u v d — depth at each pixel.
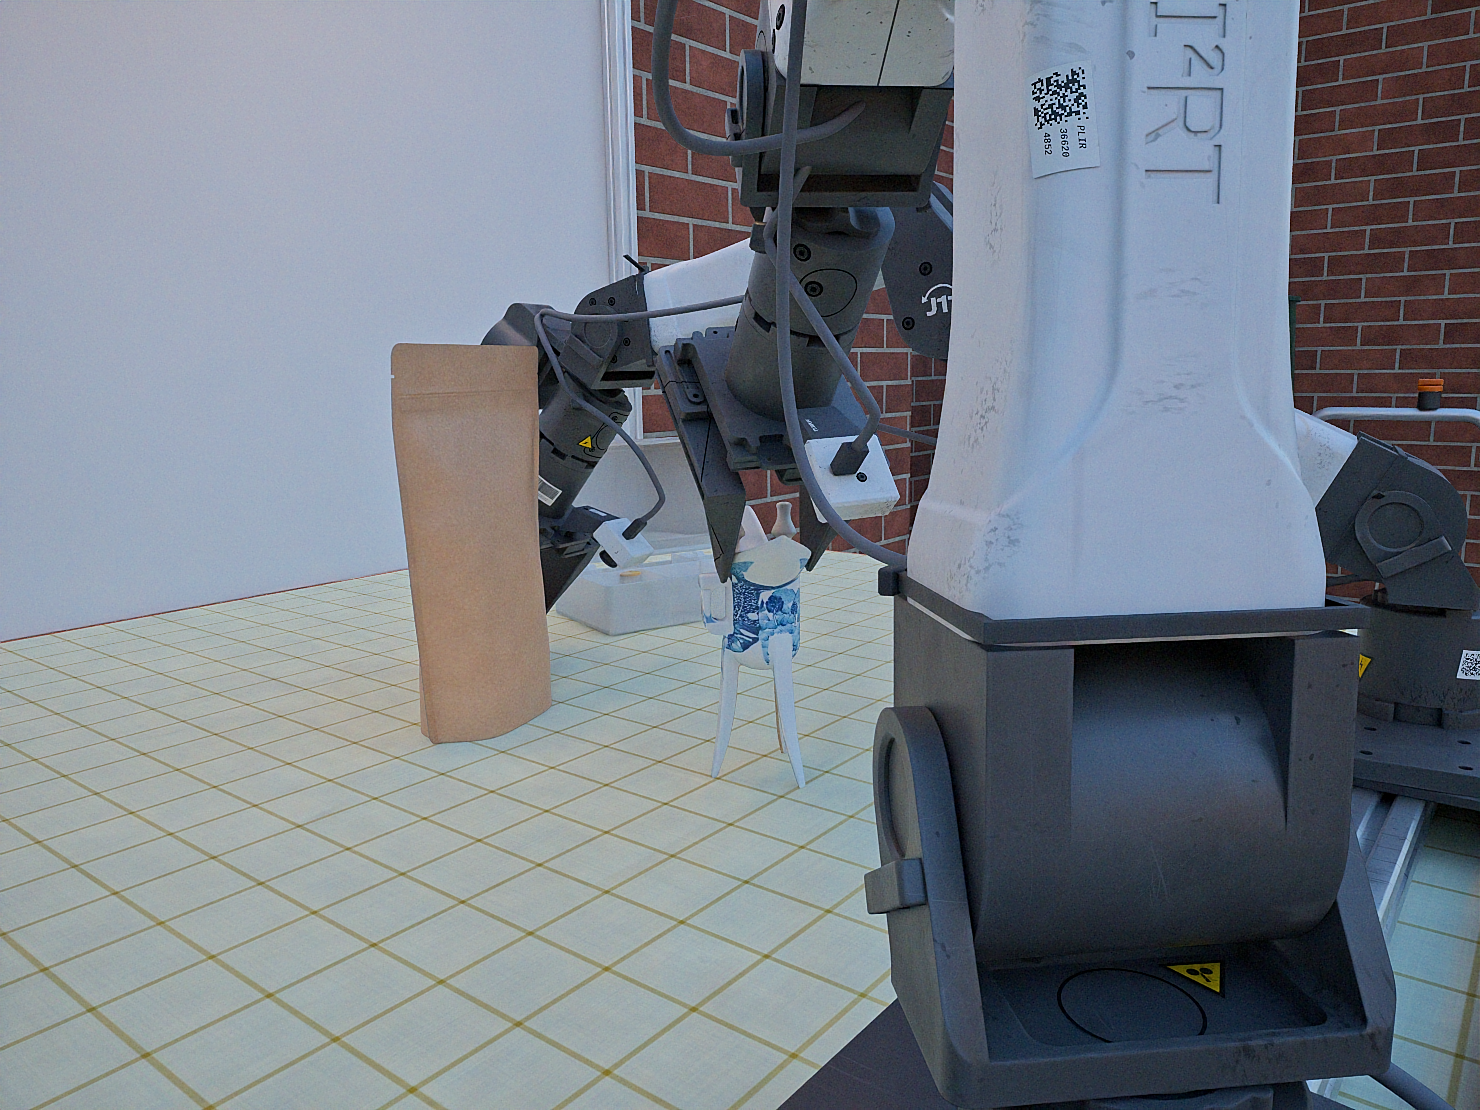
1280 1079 0.185
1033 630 0.176
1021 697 0.178
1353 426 3.507
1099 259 0.176
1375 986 0.188
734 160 0.430
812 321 0.439
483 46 1.304
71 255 0.975
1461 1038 0.374
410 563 0.649
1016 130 0.182
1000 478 0.184
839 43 0.369
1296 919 0.195
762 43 0.417
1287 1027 0.195
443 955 0.436
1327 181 3.454
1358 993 0.188
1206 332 0.177
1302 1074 0.186
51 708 0.767
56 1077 0.364
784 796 0.592
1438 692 0.550
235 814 0.578
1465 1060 0.362
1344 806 0.187
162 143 1.027
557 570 0.884
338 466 1.205
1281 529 0.183
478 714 0.685
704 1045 0.376
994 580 0.181
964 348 0.210
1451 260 3.281
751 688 0.792
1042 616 0.180
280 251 1.129
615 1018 0.392
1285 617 0.180
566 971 0.423
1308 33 3.428
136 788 0.617
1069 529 0.179
